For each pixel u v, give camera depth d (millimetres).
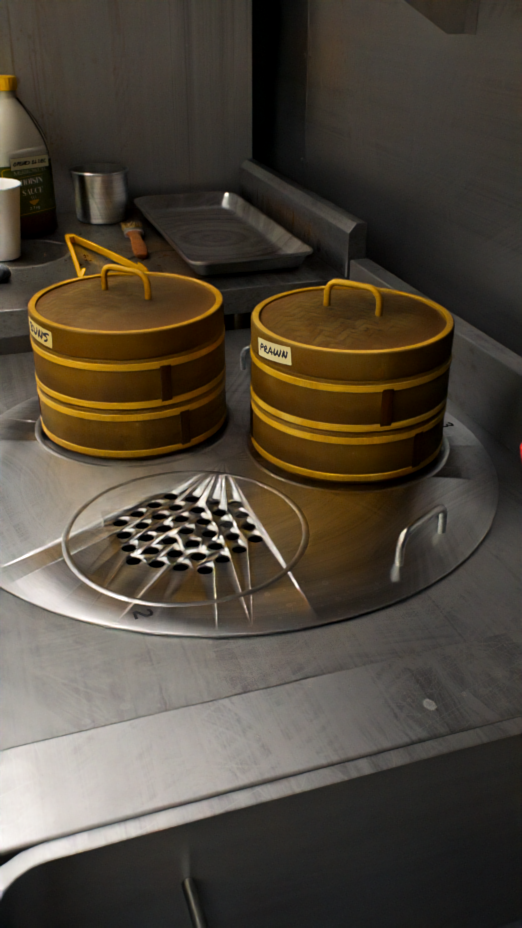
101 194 1588
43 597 739
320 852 528
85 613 721
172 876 495
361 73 1407
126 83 1641
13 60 1566
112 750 521
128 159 1703
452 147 1183
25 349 1811
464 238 1187
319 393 856
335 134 1537
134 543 810
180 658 680
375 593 746
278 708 551
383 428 869
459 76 1142
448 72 1165
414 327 883
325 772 508
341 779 504
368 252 1480
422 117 1246
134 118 1673
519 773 555
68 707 634
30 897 462
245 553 797
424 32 1208
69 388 914
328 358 836
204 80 1681
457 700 558
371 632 708
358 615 723
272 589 750
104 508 863
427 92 1223
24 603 739
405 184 1322
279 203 1578
